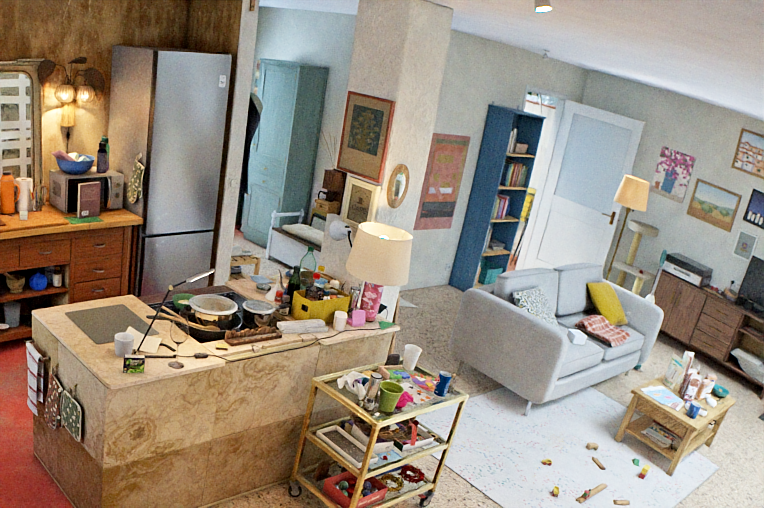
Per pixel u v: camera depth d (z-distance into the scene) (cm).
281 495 366.0
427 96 326.0
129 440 304.5
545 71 590.2
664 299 589.5
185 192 479.6
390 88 319.5
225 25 443.5
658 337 622.3
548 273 474.9
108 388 284.0
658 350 590.7
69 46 449.8
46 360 337.6
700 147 539.1
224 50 452.3
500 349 453.6
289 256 664.1
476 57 538.4
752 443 446.9
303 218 701.7
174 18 471.7
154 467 320.8
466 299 471.5
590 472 397.6
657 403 397.6
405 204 359.1
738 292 536.2
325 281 365.2
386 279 329.4
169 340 320.0
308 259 641.4
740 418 482.4
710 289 557.7
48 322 330.3
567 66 602.4
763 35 116.0
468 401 465.5
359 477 313.4
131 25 460.7
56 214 469.1
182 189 477.2
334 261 390.1
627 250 647.8
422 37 304.2
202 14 461.2
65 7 432.8
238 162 488.8
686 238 581.7
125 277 501.1
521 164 601.6
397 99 318.6
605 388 504.5
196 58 427.3
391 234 343.7
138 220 476.4
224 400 320.2
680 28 154.9
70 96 453.7
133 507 328.0
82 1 435.5
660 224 604.3
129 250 490.6
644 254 630.5
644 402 408.4
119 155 488.2
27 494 356.5
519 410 459.9
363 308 352.6
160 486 329.4
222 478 348.4
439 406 315.2
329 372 346.6
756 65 167.1
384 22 308.7
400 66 309.6
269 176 682.1
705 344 559.2
